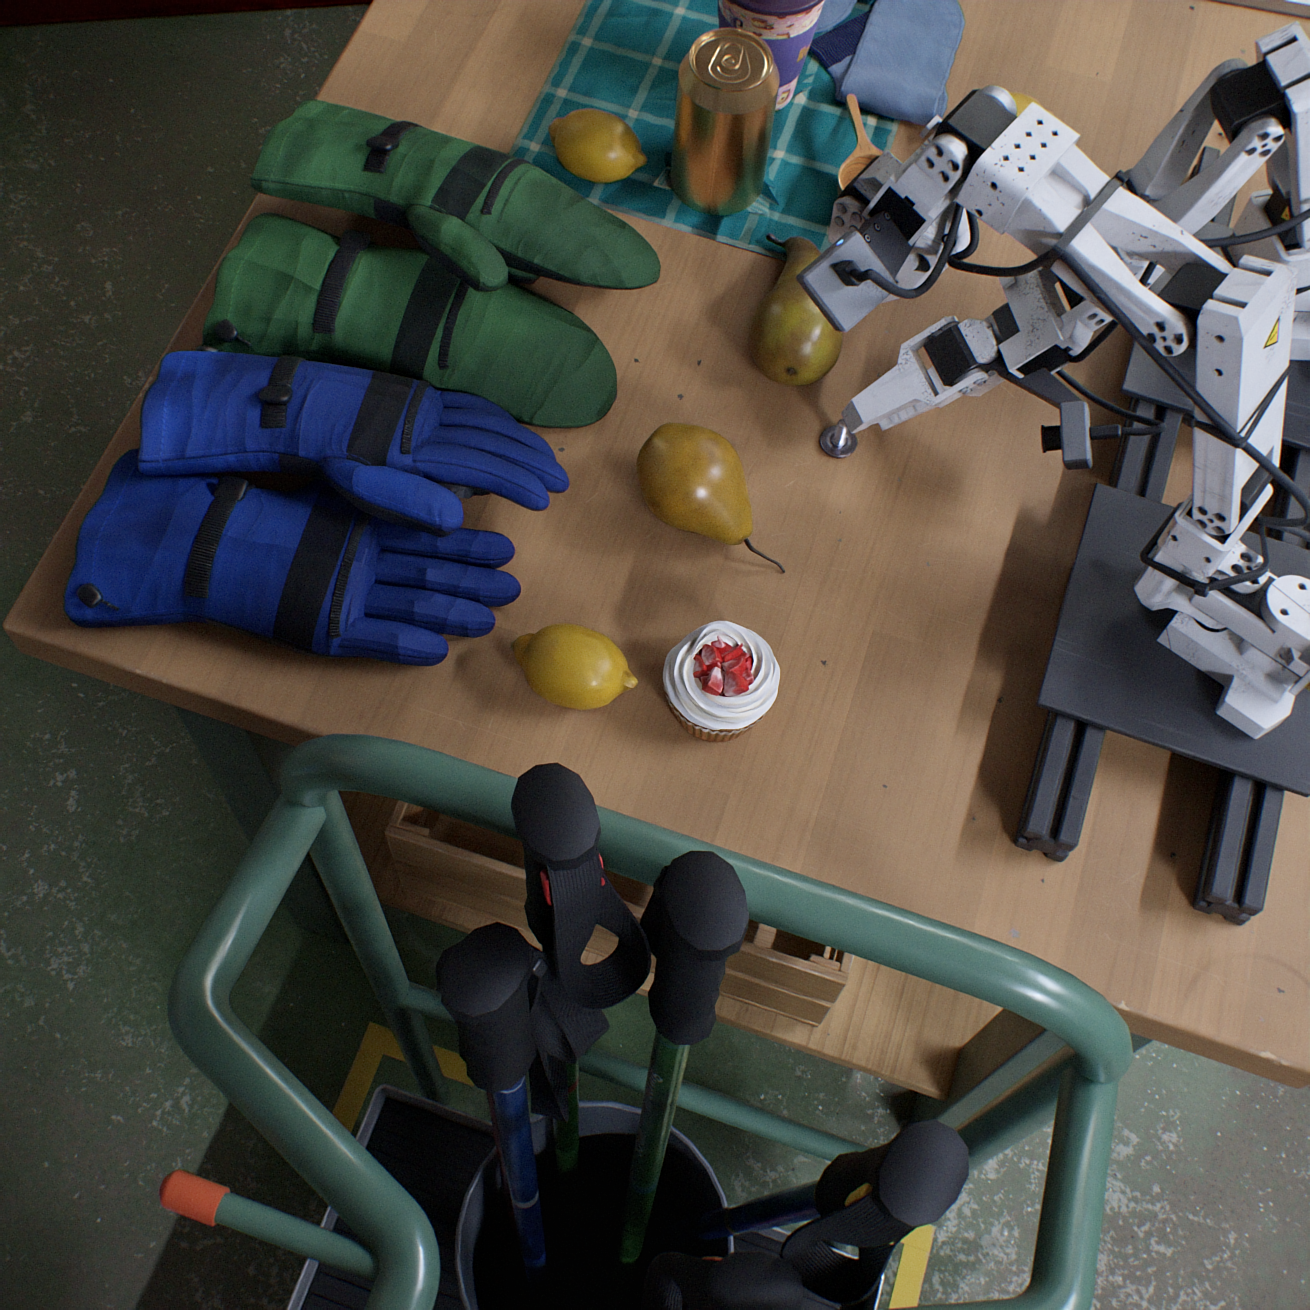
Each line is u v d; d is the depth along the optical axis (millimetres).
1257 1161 1555
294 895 1506
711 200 1073
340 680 924
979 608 961
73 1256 1477
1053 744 889
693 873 531
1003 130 749
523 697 923
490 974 559
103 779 1692
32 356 1938
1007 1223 1520
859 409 966
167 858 1655
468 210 981
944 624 955
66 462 1870
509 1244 1349
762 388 1030
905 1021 1413
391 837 1302
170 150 2096
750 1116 1045
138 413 1003
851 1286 620
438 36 1163
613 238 1008
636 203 1096
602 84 1146
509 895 1341
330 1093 1552
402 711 916
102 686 1741
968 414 1026
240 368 933
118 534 904
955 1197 535
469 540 937
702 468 929
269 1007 1588
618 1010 1600
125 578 901
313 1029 1580
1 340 1947
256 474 986
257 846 701
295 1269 1479
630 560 968
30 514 1837
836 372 1038
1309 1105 1582
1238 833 869
